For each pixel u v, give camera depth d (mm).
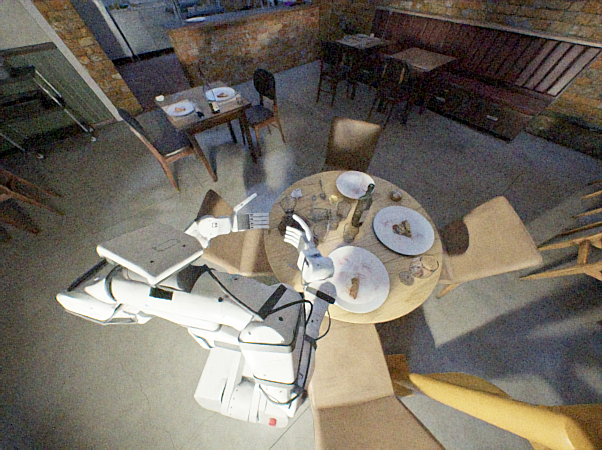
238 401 954
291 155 2660
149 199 2240
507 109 2525
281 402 451
